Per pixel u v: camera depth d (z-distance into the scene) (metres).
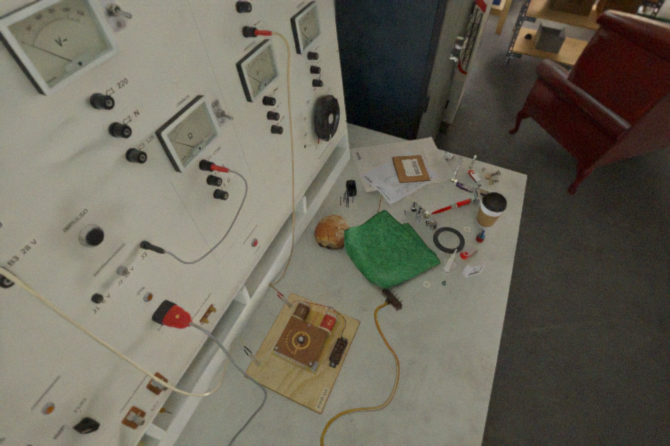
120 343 0.548
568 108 2.272
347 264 0.994
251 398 0.782
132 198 0.511
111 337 0.530
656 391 1.643
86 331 0.417
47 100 0.383
